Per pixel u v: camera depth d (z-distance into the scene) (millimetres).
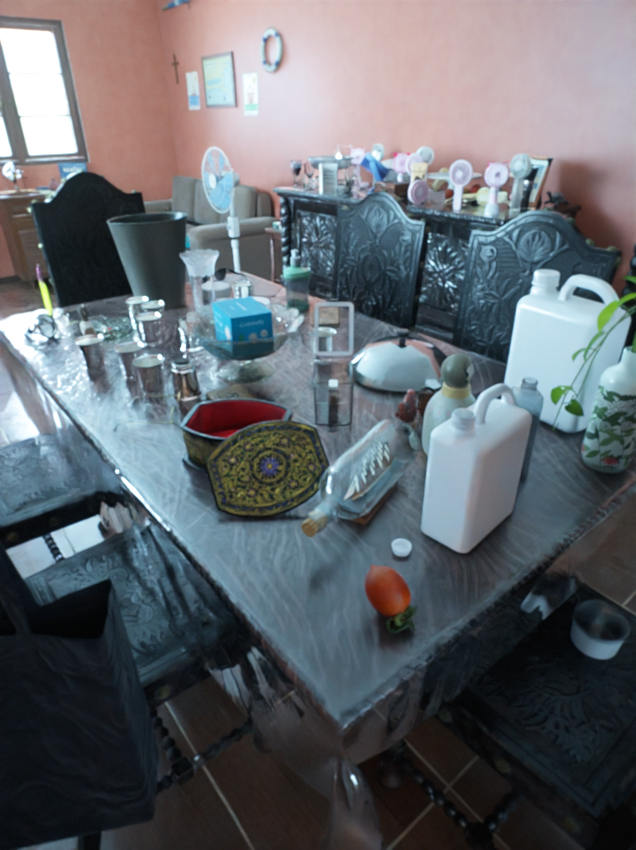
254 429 969
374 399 1291
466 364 968
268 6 4000
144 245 1783
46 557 1943
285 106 4203
